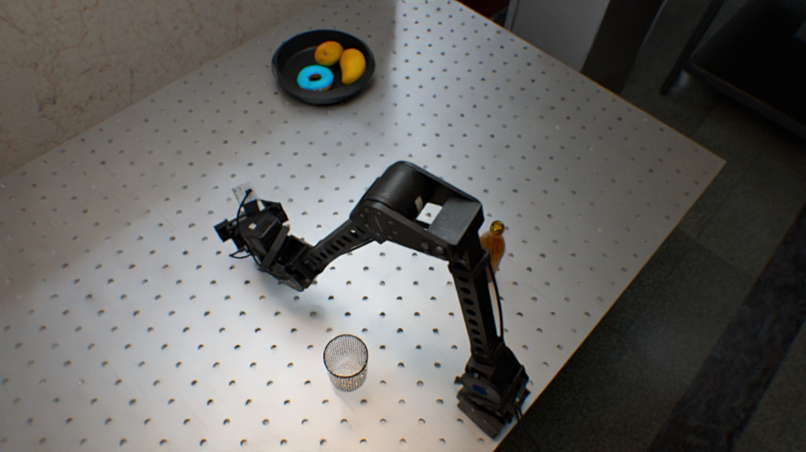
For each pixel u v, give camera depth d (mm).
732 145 2539
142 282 1125
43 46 1143
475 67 1536
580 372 1896
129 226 1209
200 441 953
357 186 1283
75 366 1017
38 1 1080
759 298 2087
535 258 1192
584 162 1354
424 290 1138
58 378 1003
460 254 615
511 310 1120
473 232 631
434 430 981
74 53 1203
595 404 1835
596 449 1753
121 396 990
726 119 2635
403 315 1104
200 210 1227
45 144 1286
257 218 987
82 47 1208
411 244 634
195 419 974
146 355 1035
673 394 1864
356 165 1318
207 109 1403
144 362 1030
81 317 1072
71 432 951
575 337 1092
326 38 1536
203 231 1196
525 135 1397
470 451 963
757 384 1894
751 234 2256
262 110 1408
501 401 882
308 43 1534
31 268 1128
